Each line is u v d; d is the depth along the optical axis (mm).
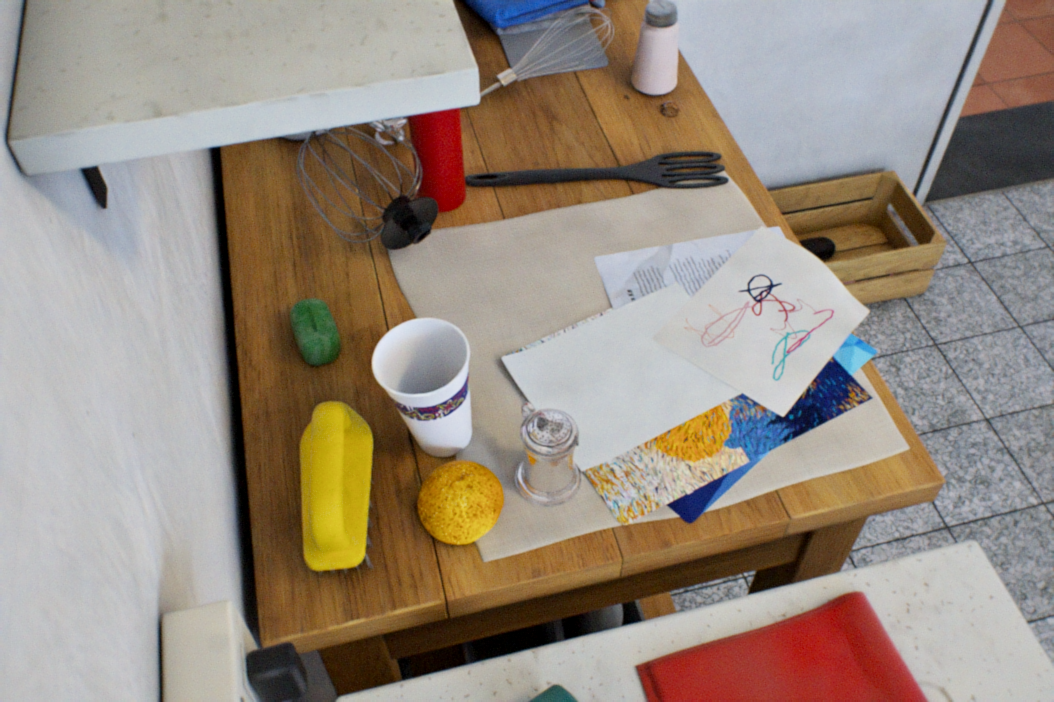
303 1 513
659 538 822
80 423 473
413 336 831
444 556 814
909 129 2137
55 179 513
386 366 823
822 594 799
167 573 580
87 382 497
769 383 922
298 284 1015
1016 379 2006
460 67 474
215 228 1081
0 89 453
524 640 1480
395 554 815
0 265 409
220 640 528
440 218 1077
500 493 826
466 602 800
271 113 464
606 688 752
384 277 1020
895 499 856
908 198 2134
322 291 1008
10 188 440
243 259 1039
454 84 477
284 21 501
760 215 1075
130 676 472
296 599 790
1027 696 744
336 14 505
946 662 762
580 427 892
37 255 459
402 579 801
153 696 503
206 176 1096
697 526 829
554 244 1048
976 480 1853
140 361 618
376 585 797
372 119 481
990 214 2322
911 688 738
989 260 2224
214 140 468
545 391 918
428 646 933
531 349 952
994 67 2700
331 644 796
